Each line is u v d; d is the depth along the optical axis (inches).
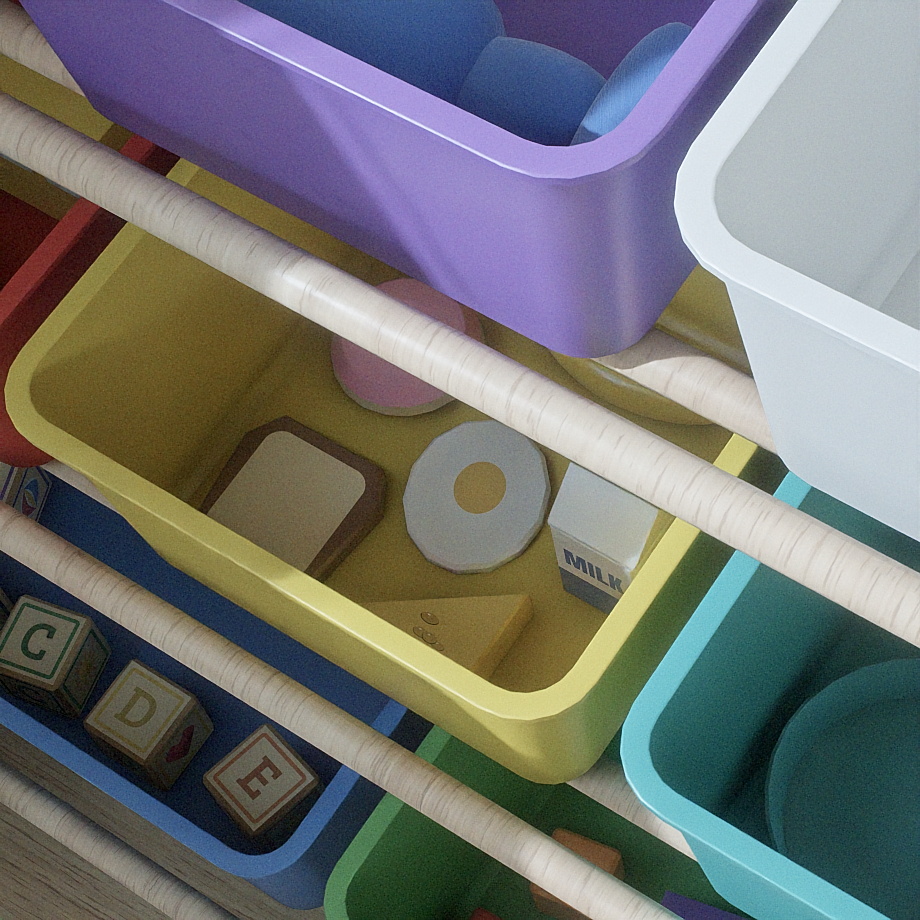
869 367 22.01
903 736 34.25
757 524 24.36
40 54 30.86
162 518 31.99
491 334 38.75
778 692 33.68
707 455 37.12
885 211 26.52
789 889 28.30
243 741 44.36
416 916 42.31
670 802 29.03
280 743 44.16
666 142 23.68
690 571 33.33
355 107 24.12
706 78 23.75
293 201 28.13
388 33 26.97
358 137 24.85
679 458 24.85
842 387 22.85
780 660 33.08
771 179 23.25
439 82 27.16
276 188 28.09
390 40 26.97
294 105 25.17
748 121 22.22
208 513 37.36
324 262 26.81
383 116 23.87
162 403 36.63
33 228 41.07
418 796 33.61
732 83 24.72
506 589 36.46
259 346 38.31
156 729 44.65
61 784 48.54
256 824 43.44
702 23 22.86
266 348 38.52
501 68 26.98
